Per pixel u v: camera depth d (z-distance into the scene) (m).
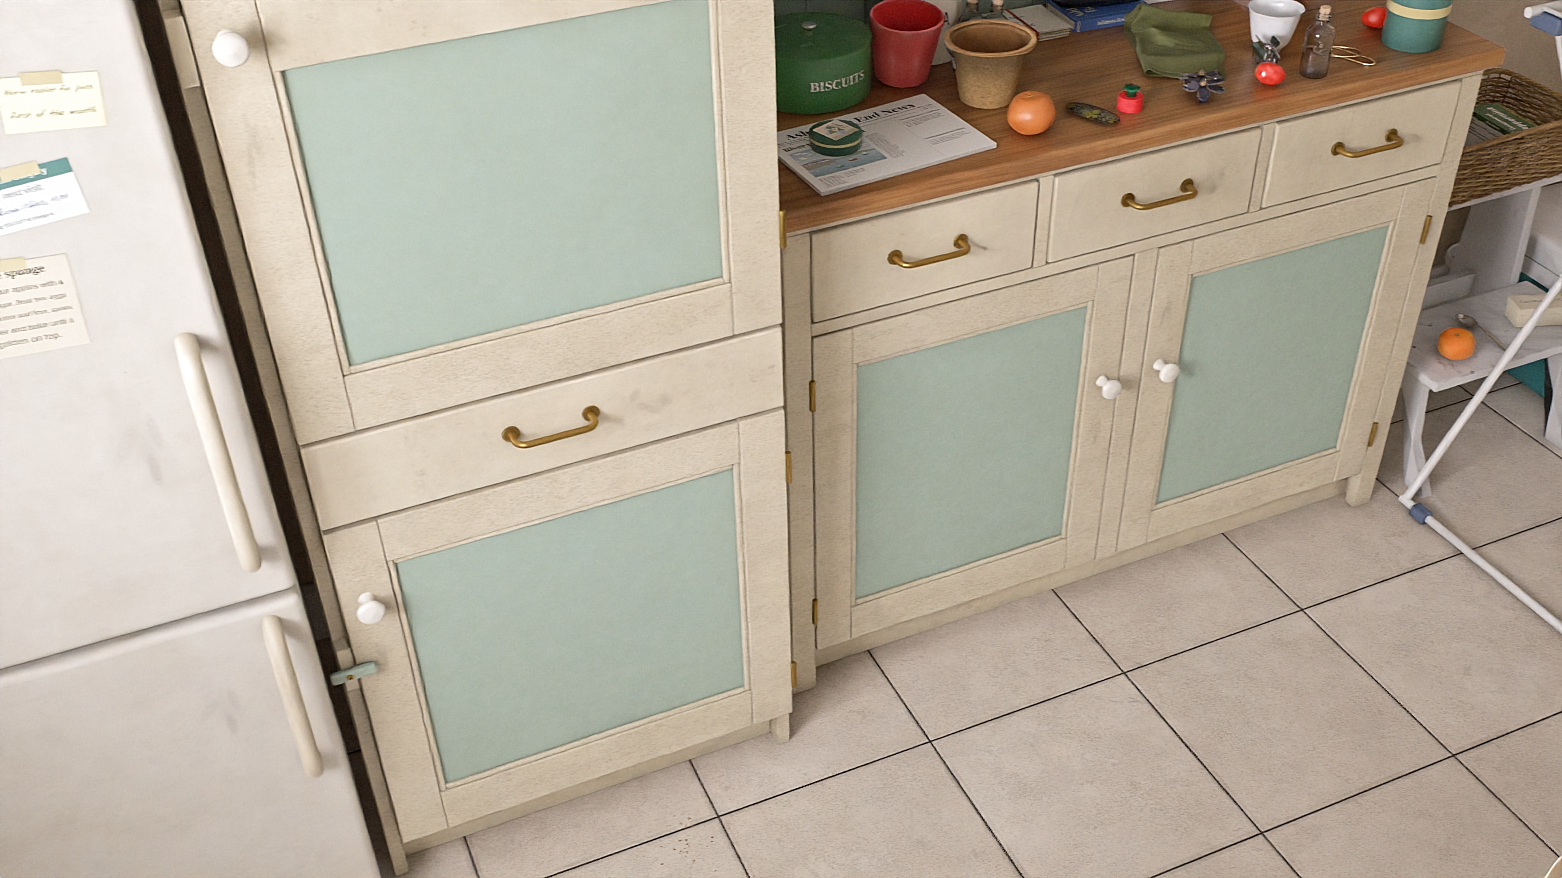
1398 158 2.349
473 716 2.079
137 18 1.380
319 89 1.528
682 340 1.865
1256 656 2.518
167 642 1.746
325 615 1.905
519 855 2.236
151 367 1.556
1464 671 2.479
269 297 1.619
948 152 2.047
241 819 1.936
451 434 1.805
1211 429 2.542
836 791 2.315
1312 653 2.521
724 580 2.127
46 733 1.748
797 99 2.151
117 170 1.435
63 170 1.414
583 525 1.972
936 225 2.061
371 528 1.833
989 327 2.207
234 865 1.974
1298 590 2.642
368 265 1.653
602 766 2.225
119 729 1.785
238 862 1.974
